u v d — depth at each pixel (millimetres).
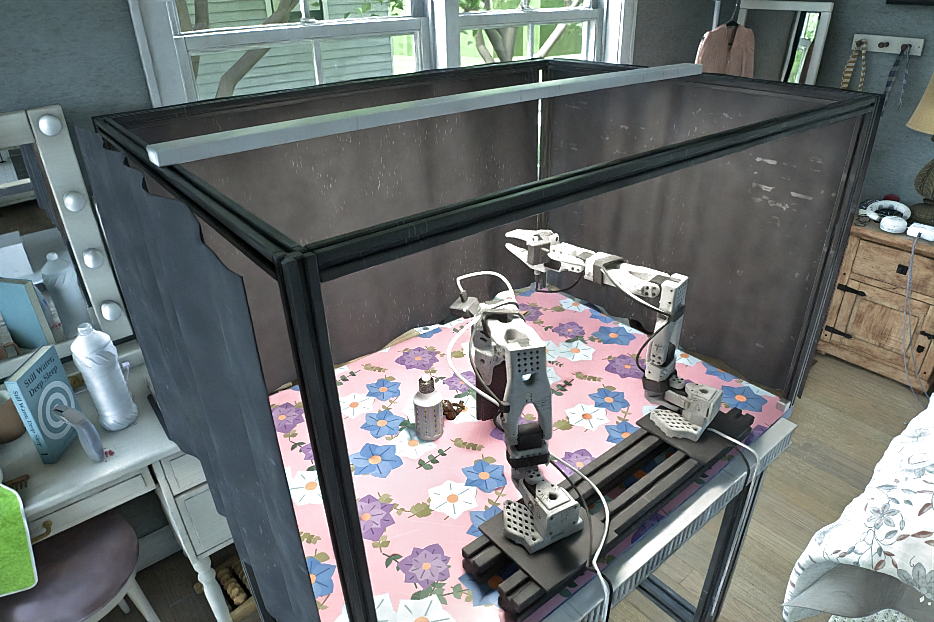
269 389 1174
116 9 1316
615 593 788
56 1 1237
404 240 394
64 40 1274
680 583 1789
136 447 1267
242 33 1586
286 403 1150
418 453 1018
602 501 843
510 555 773
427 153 1225
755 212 1067
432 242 404
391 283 1293
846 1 2628
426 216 408
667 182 1193
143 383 1481
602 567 805
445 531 868
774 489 2112
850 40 2672
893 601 1238
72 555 1381
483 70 1182
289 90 969
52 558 1374
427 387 1002
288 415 1117
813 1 2735
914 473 1265
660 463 979
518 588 743
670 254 1246
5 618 1238
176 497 1346
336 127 646
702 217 1160
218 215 425
